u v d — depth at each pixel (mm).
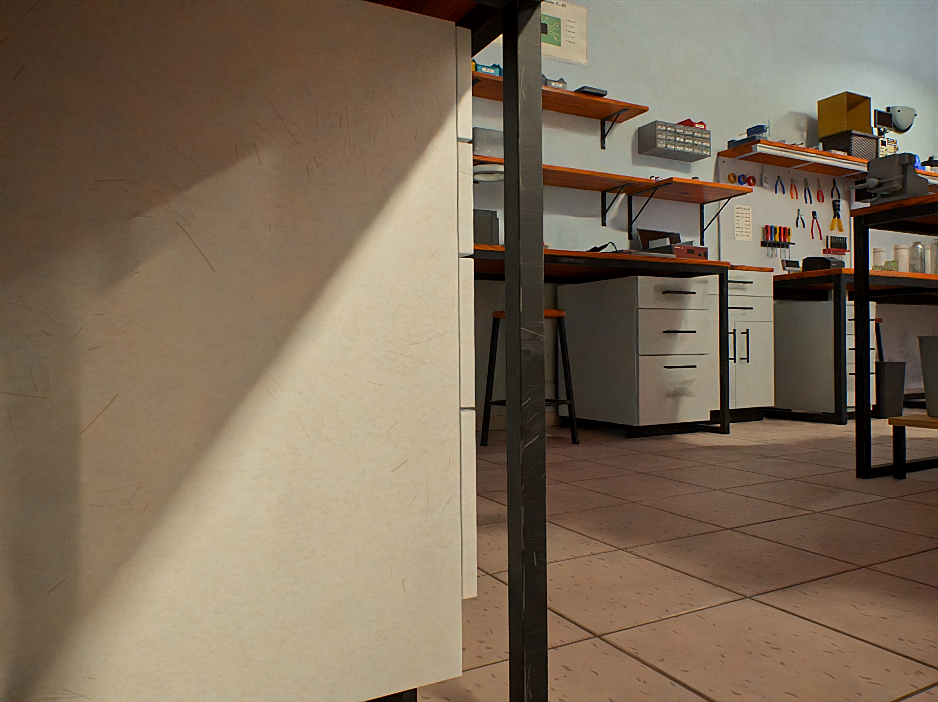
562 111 3503
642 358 2926
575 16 3561
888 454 2477
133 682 568
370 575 665
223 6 603
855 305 2048
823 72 4508
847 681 813
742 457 2446
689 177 3940
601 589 1130
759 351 3531
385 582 672
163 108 580
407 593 683
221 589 600
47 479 540
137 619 569
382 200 672
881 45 4806
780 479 2038
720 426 3104
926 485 1930
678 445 2757
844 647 904
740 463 2322
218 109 601
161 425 578
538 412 697
